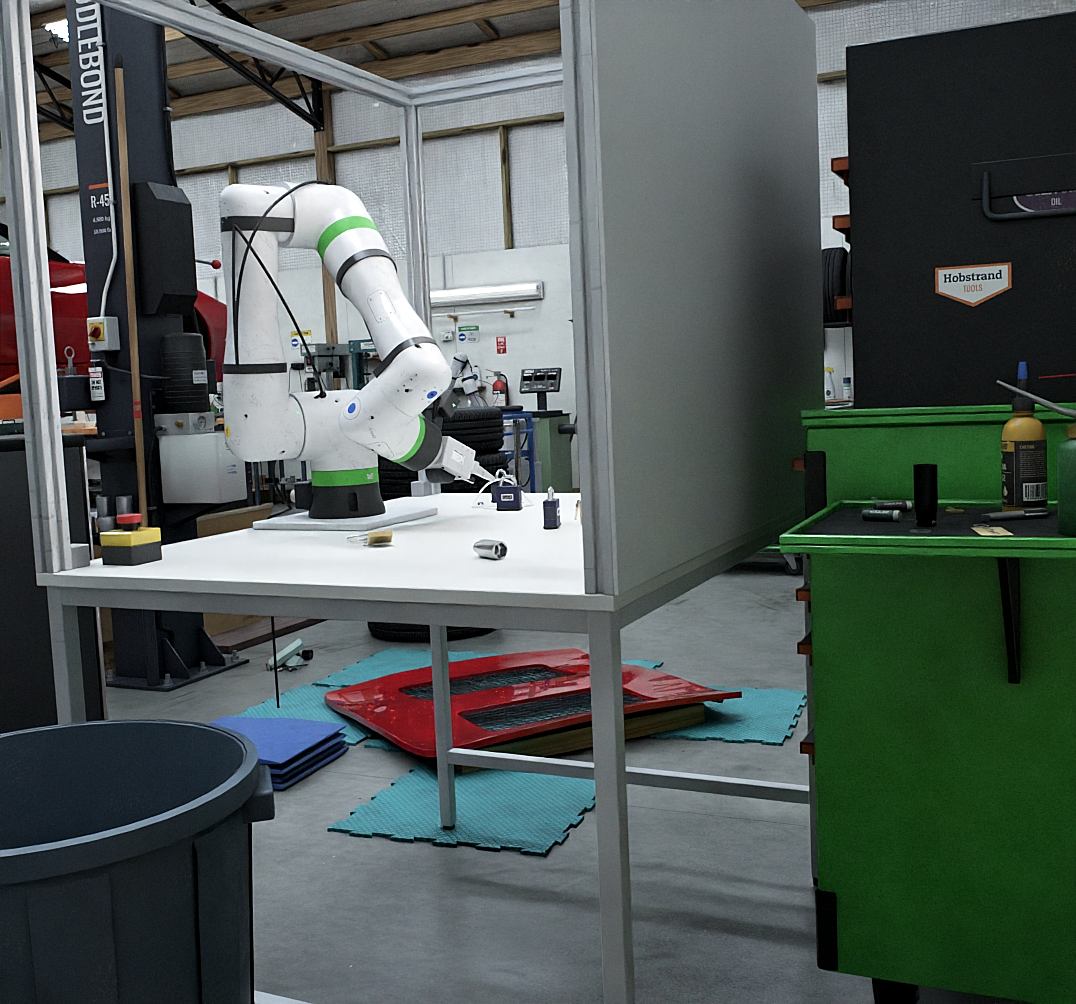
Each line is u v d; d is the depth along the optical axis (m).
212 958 1.422
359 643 5.320
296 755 3.499
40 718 2.811
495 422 5.355
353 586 1.622
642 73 1.532
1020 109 1.627
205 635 4.946
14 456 2.749
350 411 2.143
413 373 2.089
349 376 11.860
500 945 2.397
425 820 3.080
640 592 1.538
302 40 11.154
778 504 2.164
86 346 5.480
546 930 2.454
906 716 1.766
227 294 2.222
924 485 1.471
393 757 3.651
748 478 1.983
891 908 1.804
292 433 2.262
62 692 1.901
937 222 1.687
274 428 2.238
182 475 4.666
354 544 2.051
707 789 2.690
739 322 1.936
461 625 1.565
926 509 1.473
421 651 5.055
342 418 2.151
